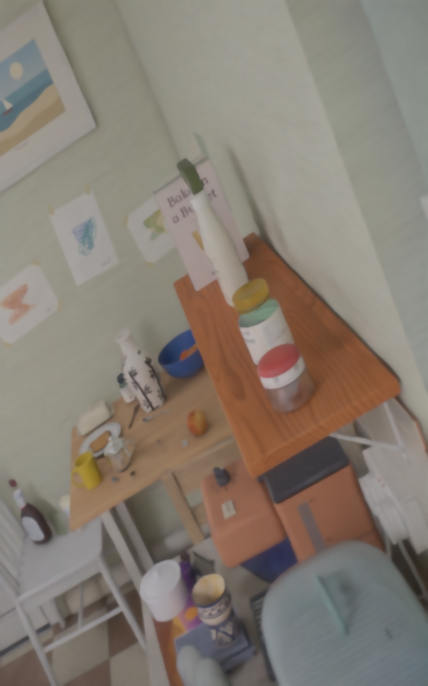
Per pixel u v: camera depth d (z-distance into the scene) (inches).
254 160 48.61
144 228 118.03
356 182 29.10
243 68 39.72
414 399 34.04
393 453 43.38
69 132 113.46
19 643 137.67
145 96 112.90
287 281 50.47
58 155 114.90
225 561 50.63
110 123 113.81
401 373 34.36
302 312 45.48
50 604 135.61
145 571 133.54
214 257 50.81
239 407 40.52
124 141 114.54
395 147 28.78
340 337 40.53
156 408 112.70
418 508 42.59
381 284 31.08
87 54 111.20
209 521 51.71
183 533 131.71
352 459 63.49
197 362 112.59
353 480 48.23
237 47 38.96
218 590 57.80
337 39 27.72
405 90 26.21
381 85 28.17
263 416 38.44
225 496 52.72
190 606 63.99
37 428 126.69
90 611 133.61
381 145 28.75
